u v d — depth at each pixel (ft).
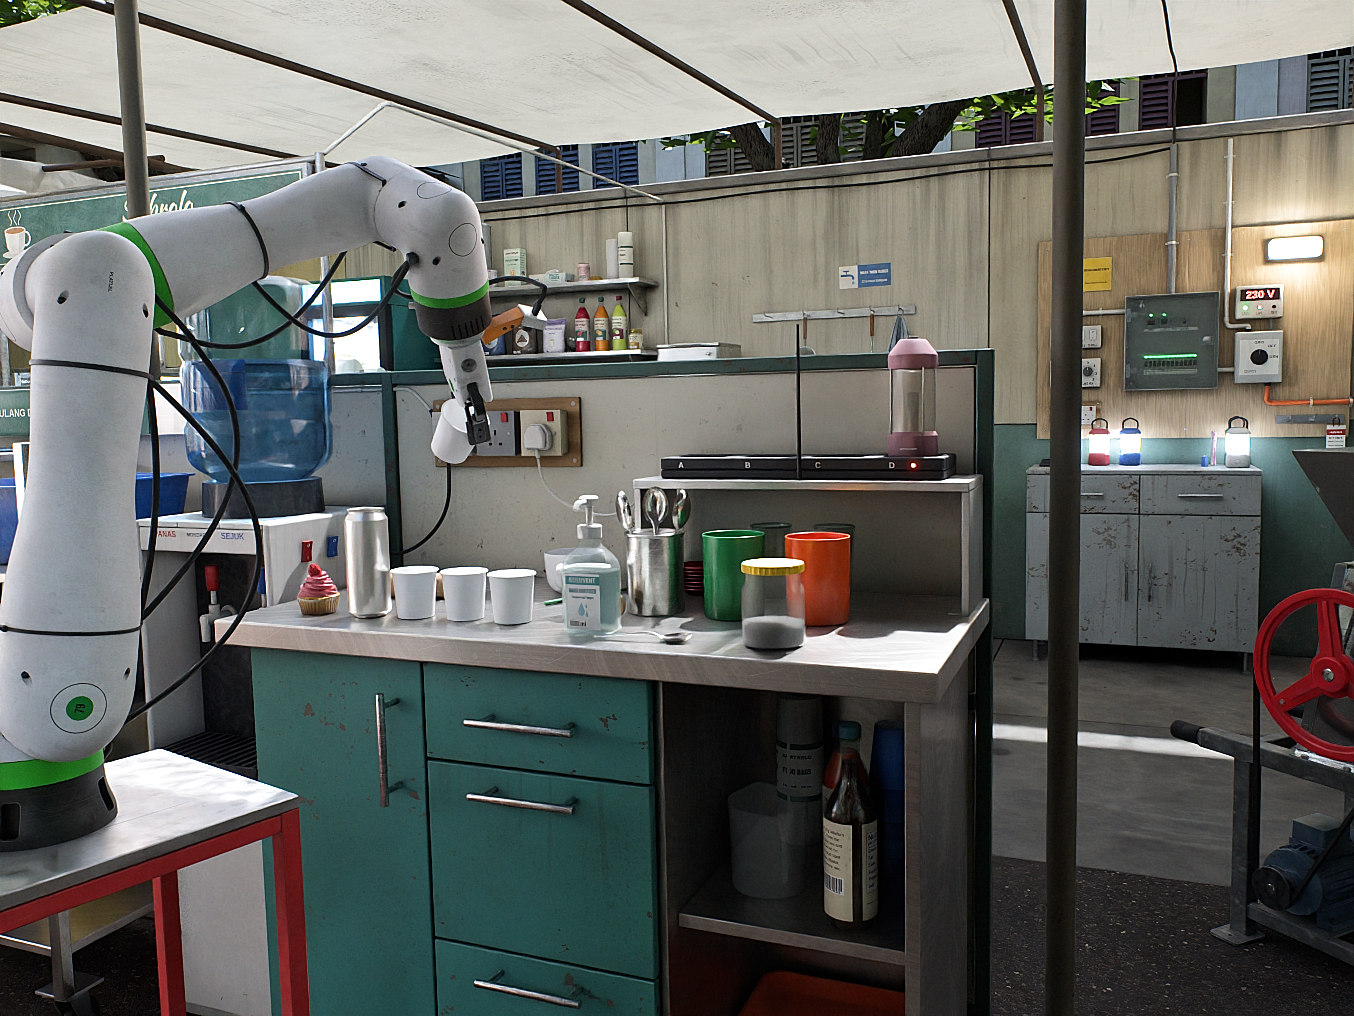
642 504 5.684
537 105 16.232
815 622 5.095
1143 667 15.453
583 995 5.054
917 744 4.418
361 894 5.507
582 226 19.667
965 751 5.691
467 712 5.159
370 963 5.525
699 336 18.999
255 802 4.257
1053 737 5.825
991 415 5.687
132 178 7.956
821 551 5.056
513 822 5.116
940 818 4.935
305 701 5.533
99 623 3.433
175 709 6.868
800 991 6.059
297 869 4.339
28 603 3.362
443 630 5.196
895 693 4.259
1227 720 12.850
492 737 5.118
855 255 17.833
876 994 5.937
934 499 5.861
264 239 4.341
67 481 3.407
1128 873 8.775
